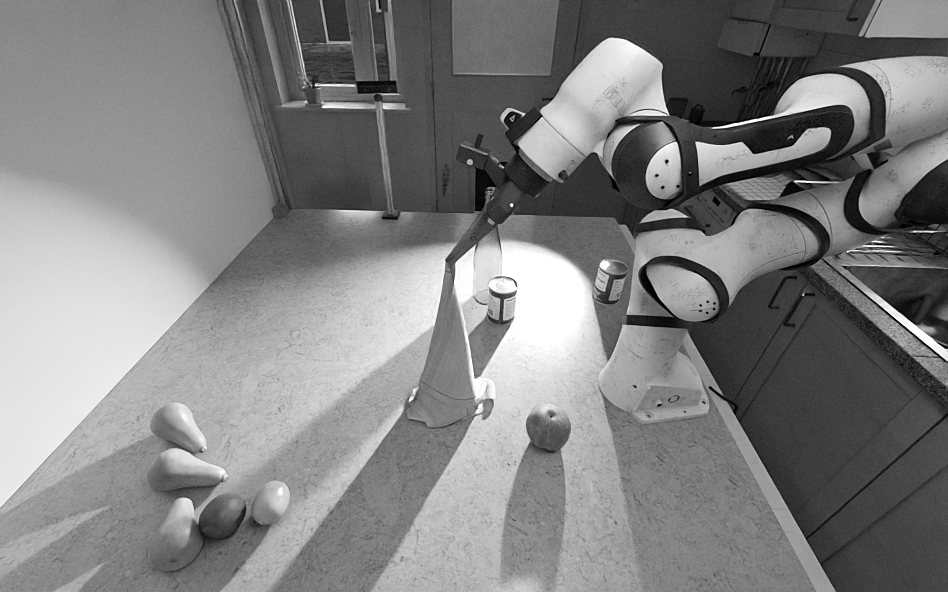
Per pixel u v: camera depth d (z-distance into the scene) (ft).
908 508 3.215
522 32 7.883
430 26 7.862
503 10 7.692
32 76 2.334
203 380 2.982
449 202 10.000
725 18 7.541
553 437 2.413
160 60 3.243
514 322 3.526
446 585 1.974
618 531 2.176
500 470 2.446
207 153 3.831
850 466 3.701
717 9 7.468
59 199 2.506
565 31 7.792
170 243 3.412
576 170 9.365
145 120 3.120
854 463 3.663
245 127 4.424
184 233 3.569
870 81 1.505
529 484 2.378
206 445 2.562
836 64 6.230
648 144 1.442
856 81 1.525
